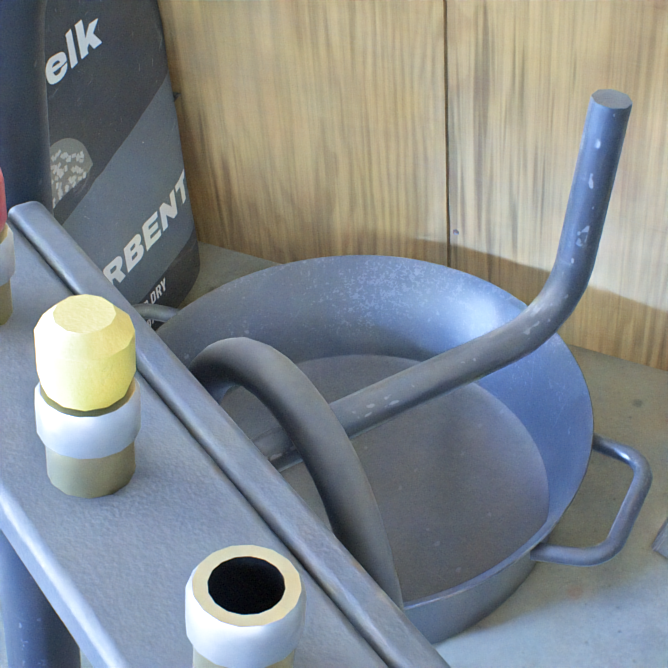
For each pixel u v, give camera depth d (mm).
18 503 299
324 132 1331
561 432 1221
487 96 1223
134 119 1262
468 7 1174
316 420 345
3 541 464
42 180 387
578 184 366
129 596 282
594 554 1074
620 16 1117
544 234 1293
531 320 385
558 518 1095
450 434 1292
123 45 1215
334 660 274
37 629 486
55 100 1151
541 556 1083
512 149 1247
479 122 1244
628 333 1324
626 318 1313
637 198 1222
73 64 1160
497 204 1294
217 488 306
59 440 291
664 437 1279
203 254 1494
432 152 1289
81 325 281
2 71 360
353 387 1341
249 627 250
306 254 1447
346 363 1363
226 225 1472
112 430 291
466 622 1129
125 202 1282
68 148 1183
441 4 1183
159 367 335
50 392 287
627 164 1204
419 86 1248
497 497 1238
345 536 345
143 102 1268
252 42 1299
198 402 327
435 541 1209
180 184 1372
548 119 1210
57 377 282
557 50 1162
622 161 1204
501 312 1279
